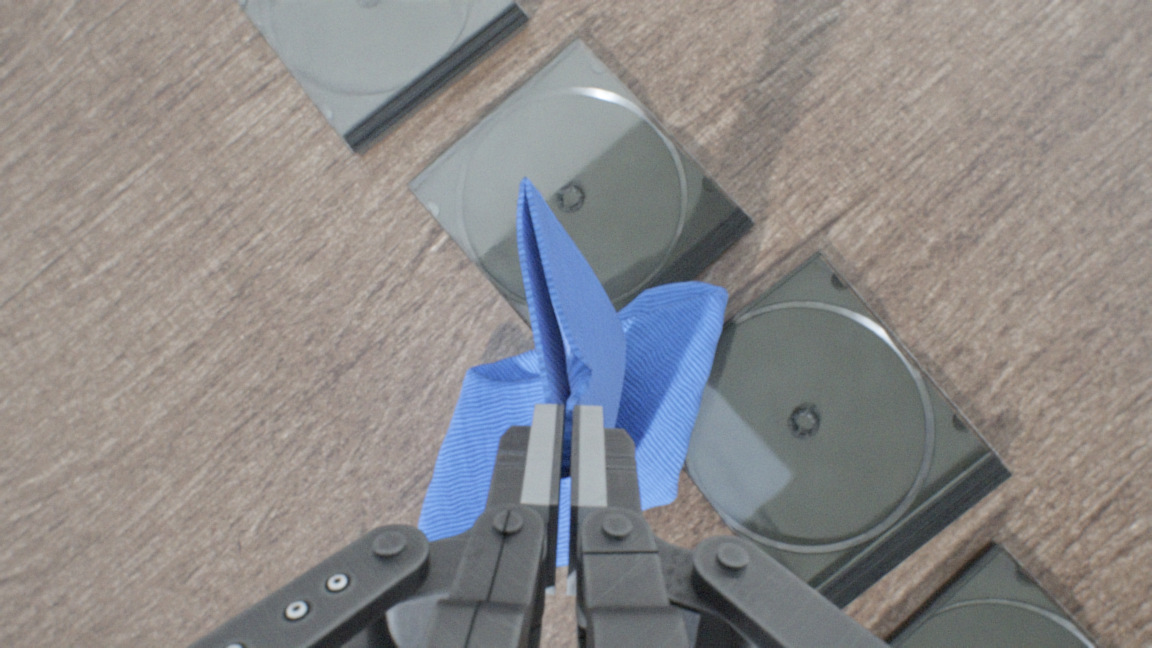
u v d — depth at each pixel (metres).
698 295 0.328
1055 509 0.314
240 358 0.355
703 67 0.355
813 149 0.345
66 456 0.355
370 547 0.102
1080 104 0.337
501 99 0.361
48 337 0.365
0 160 0.380
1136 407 0.317
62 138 0.379
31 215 0.375
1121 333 0.322
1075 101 0.337
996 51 0.344
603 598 0.094
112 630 0.342
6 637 0.345
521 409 0.331
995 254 0.331
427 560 0.102
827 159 0.344
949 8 0.349
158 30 0.383
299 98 0.371
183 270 0.363
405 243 0.355
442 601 0.087
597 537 0.106
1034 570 0.312
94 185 0.374
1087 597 0.308
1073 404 0.319
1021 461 0.318
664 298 0.328
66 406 0.359
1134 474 0.313
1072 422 0.318
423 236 0.355
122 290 0.365
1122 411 0.317
